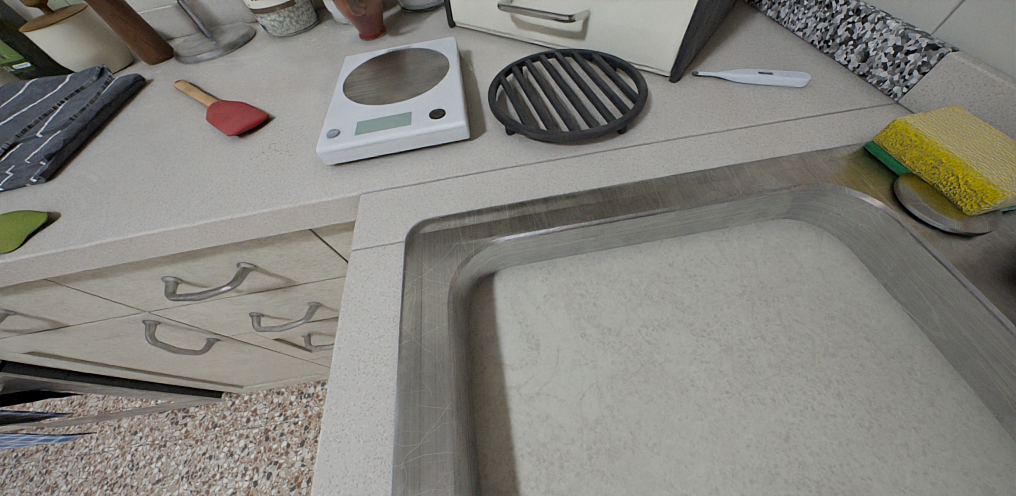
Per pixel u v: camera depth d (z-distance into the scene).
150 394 0.728
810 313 0.229
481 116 0.336
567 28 0.371
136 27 0.475
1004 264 0.193
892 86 0.293
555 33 0.384
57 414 0.677
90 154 0.373
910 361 0.205
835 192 0.244
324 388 1.058
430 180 0.289
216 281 0.407
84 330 0.462
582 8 0.347
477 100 0.355
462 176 0.287
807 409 0.196
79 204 0.318
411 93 0.326
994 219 0.203
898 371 0.202
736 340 0.223
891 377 0.201
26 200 0.333
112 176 0.341
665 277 0.256
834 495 0.171
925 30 0.274
